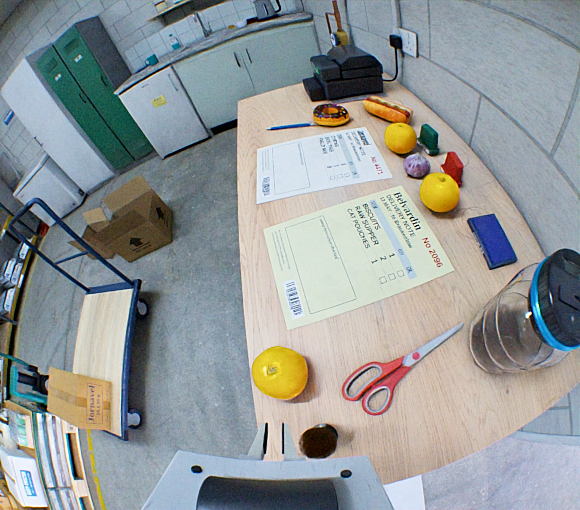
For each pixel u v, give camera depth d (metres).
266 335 0.403
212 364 1.145
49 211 0.737
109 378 1.001
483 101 0.374
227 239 1.499
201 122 1.984
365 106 0.618
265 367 0.310
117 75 1.549
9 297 1.770
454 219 0.421
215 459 0.109
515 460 0.536
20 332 1.703
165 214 1.629
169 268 1.504
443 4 0.284
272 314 0.419
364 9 0.628
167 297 1.400
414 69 0.583
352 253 0.438
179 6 1.302
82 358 1.097
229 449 0.917
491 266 0.350
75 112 1.549
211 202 1.701
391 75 0.751
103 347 1.101
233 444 0.927
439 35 0.379
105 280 1.622
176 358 1.198
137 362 1.231
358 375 0.340
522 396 0.240
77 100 1.457
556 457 0.410
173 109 1.783
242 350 1.151
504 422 0.232
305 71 1.722
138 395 1.127
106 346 1.100
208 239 1.537
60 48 0.923
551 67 0.147
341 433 0.302
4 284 1.895
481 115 0.404
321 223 0.484
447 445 0.249
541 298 0.156
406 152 0.505
